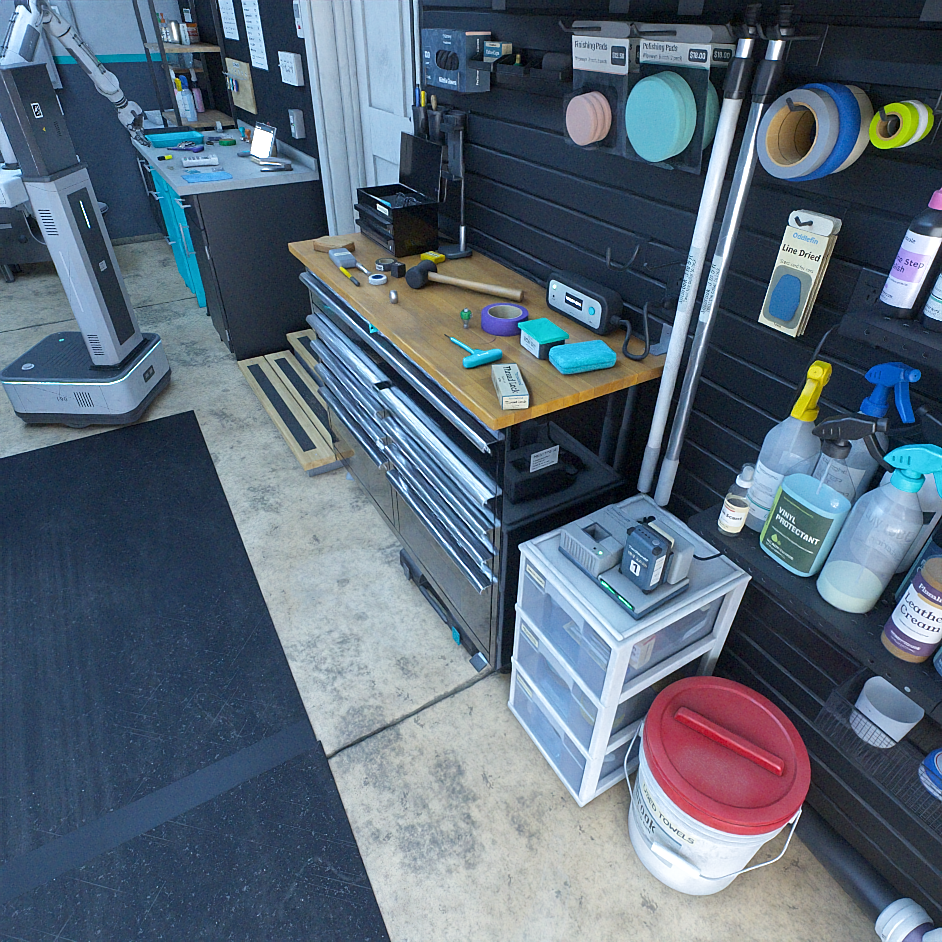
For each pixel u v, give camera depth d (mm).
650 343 1394
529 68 1378
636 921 1325
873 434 843
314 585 2077
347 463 2302
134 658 1838
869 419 833
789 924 1323
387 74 2435
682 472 1455
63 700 1726
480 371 1282
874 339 818
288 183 2936
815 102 846
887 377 917
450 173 1691
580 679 1311
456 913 1334
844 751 1309
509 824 1479
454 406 1331
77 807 1499
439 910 1338
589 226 1471
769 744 1228
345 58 2586
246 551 2202
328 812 1494
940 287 778
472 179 1833
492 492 1322
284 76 2868
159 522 2314
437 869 1402
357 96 2673
